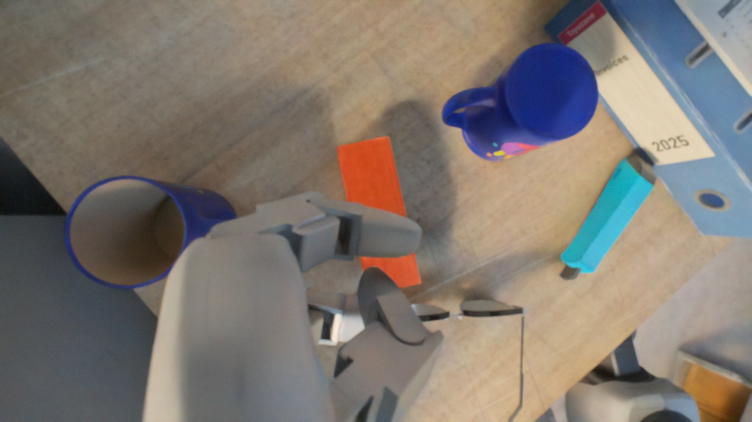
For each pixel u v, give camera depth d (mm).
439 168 339
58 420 251
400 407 100
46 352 277
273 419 63
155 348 75
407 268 279
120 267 239
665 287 363
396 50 336
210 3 318
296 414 65
